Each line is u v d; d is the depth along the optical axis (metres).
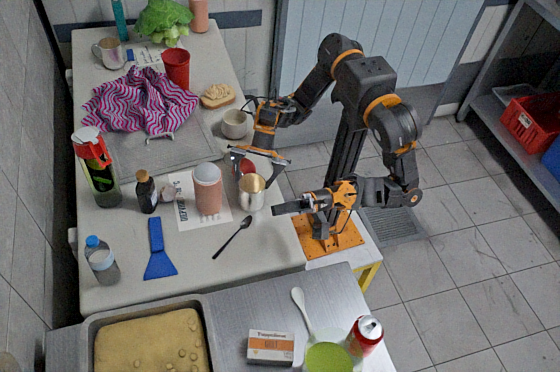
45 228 1.217
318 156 2.591
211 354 0.888
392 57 2.280
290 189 2.416
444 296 2.092
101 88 1.496
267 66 2.185
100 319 0.917
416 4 2.061
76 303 1.397
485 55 2.593
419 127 1.014
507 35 2.369
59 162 1.529
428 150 2.705
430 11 2.117
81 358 0.861
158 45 1.684
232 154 1.183
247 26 1.970
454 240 2.300
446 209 2.426
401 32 2.167
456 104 2.870
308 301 1.048
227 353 0.956
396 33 2.162
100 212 1.193
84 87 1.501
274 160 1.186
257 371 0.938
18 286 0.942
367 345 0.902
